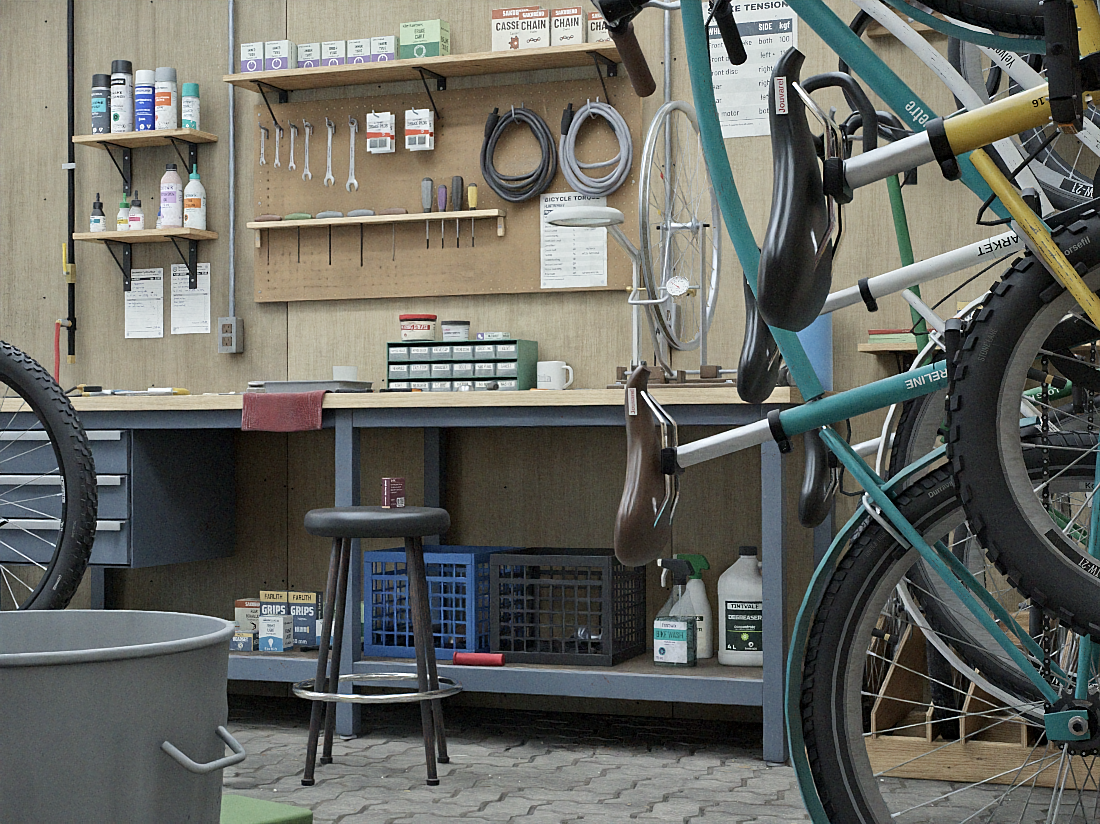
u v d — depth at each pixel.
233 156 5.540
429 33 5.218
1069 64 1.351
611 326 5.112
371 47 5.306
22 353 3.519
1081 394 3.155
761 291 1.572
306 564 5.456
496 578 4.684
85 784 1.723
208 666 1.846
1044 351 1.554
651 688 4.406
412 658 4.778
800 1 2.231
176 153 5.642
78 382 5.763
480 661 4.613
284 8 5.509
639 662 4.672
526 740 4.703
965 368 1.556
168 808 1.799
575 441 5.147
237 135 5.563
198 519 5.278
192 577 5.601
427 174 5.299
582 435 5.139
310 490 5.455
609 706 5.099
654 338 4.385
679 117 5.047
